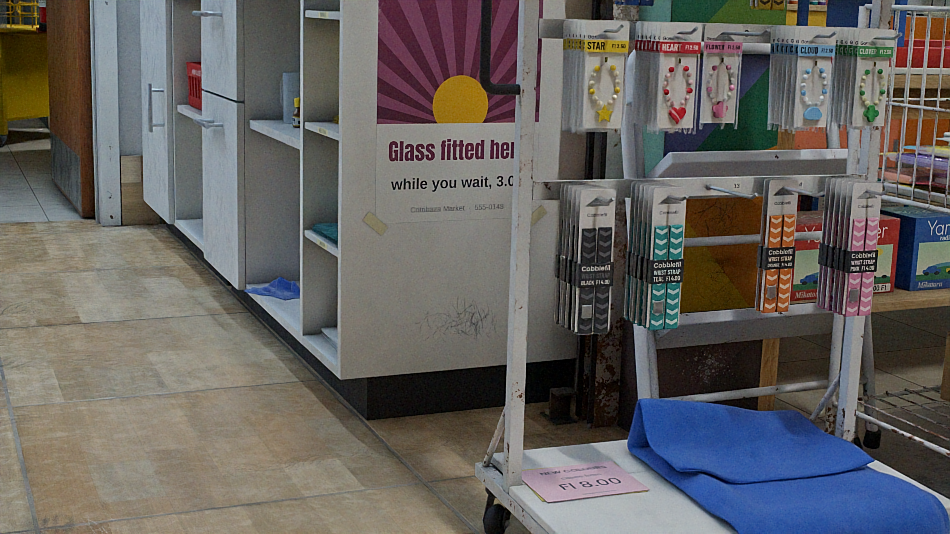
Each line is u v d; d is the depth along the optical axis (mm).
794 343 2870
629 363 2228
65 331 2790
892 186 1873
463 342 2305
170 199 3617
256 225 2835
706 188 1700
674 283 1621
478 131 2235
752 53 2100
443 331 2285
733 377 2232
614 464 1770
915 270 2593
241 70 2756
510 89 1582
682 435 1775
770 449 1816
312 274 2423
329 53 2352
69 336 2751
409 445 2147
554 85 2276
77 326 2835
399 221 2211
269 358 2633
